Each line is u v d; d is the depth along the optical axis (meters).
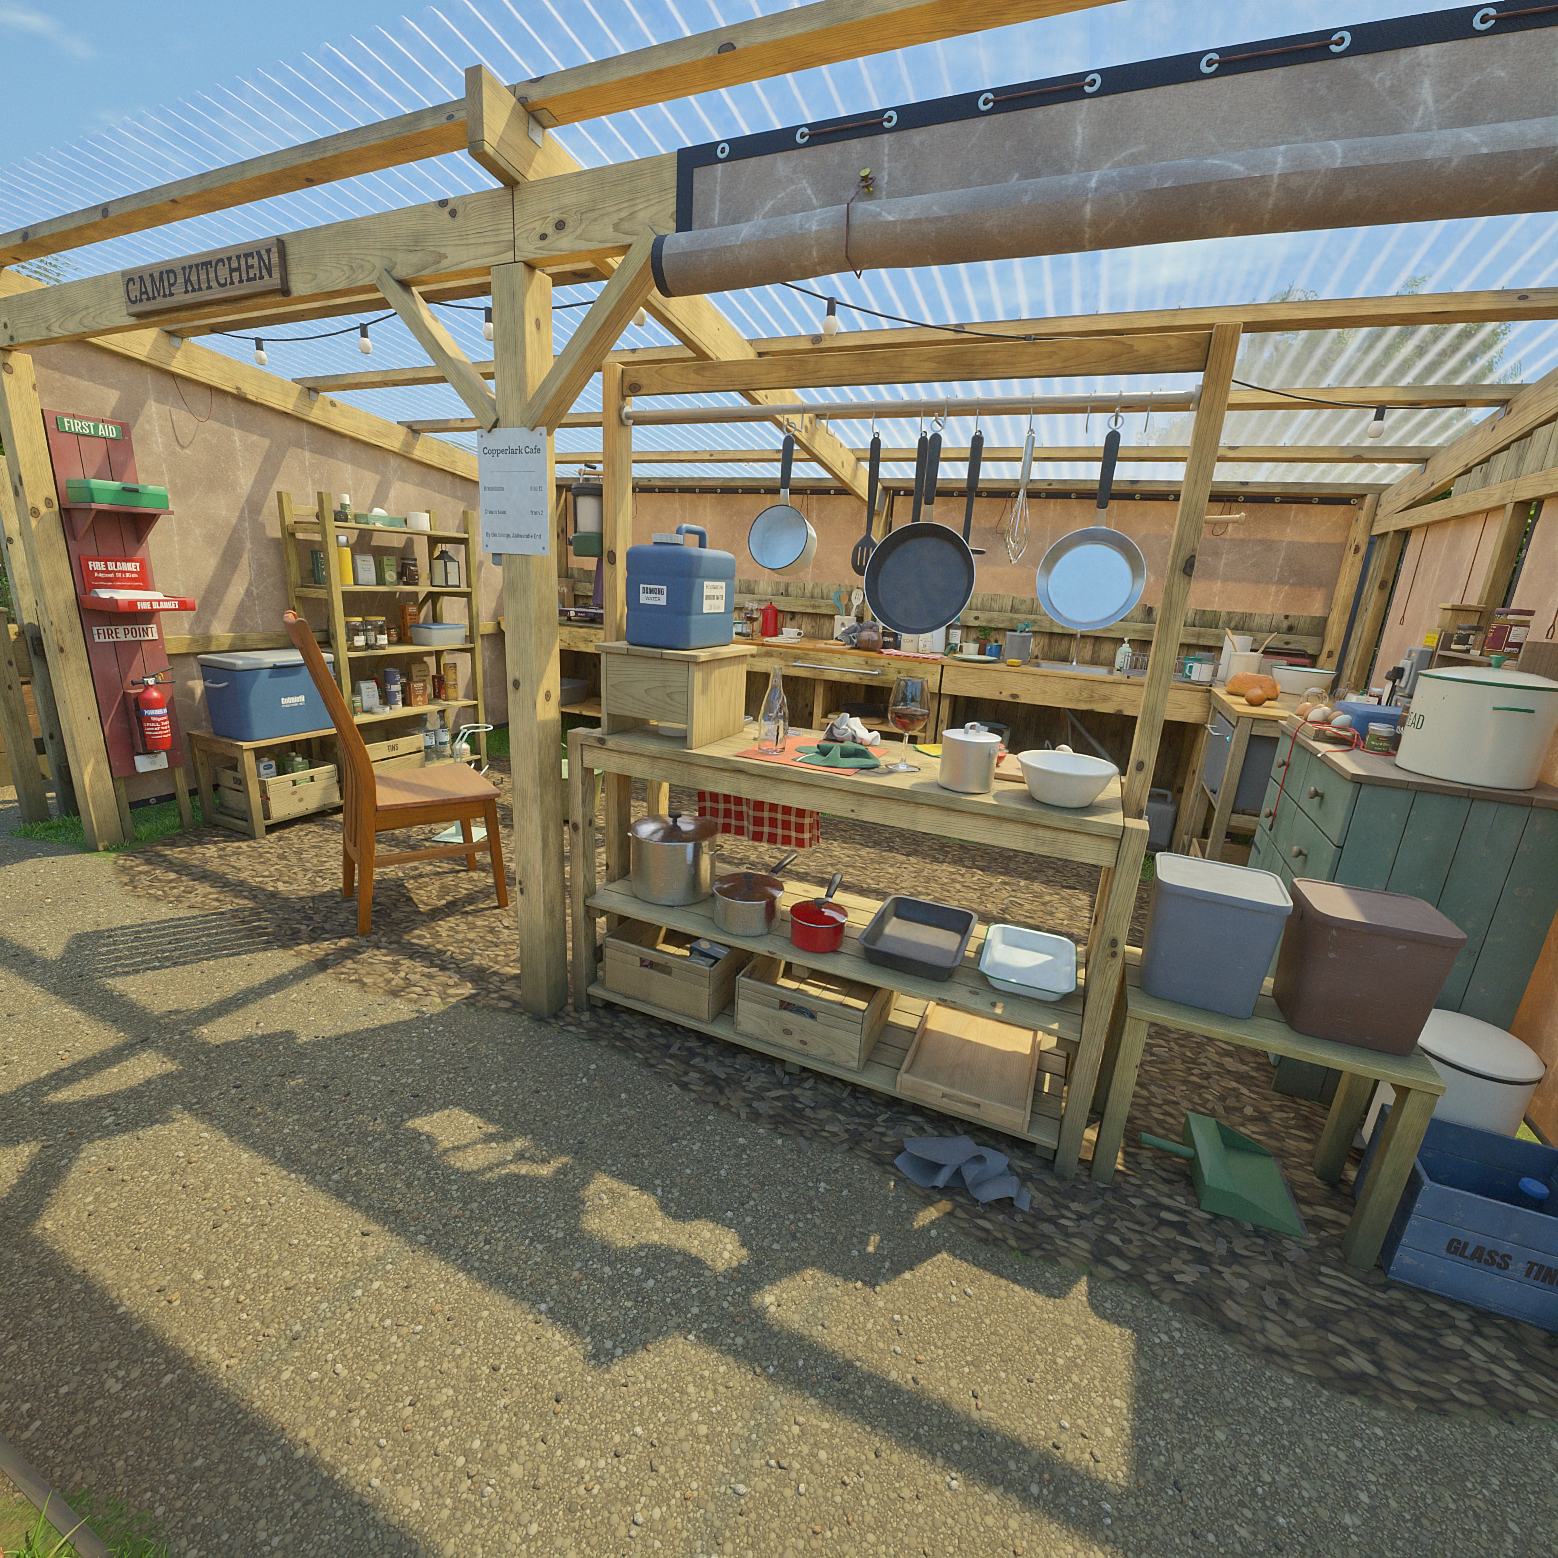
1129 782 1.513
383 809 2.378
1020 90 1.111
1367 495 3.232
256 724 3.116
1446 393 2.254
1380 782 1.670
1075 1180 1.598
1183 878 1.484
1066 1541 0.974
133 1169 1.467
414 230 1.632
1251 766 2.641
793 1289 1.313
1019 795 1.543
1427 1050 1.555
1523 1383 1.205
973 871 3.326
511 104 1.444
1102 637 3.945
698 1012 1.964
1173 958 1.481
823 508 4.443
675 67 1.332
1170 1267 1.397
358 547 3.885
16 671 3.003
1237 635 3.651
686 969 1.945
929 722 3.820
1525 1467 1.080
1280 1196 1.579
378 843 3.232
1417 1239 1.356
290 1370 1.123
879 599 1.604
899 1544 0.962
